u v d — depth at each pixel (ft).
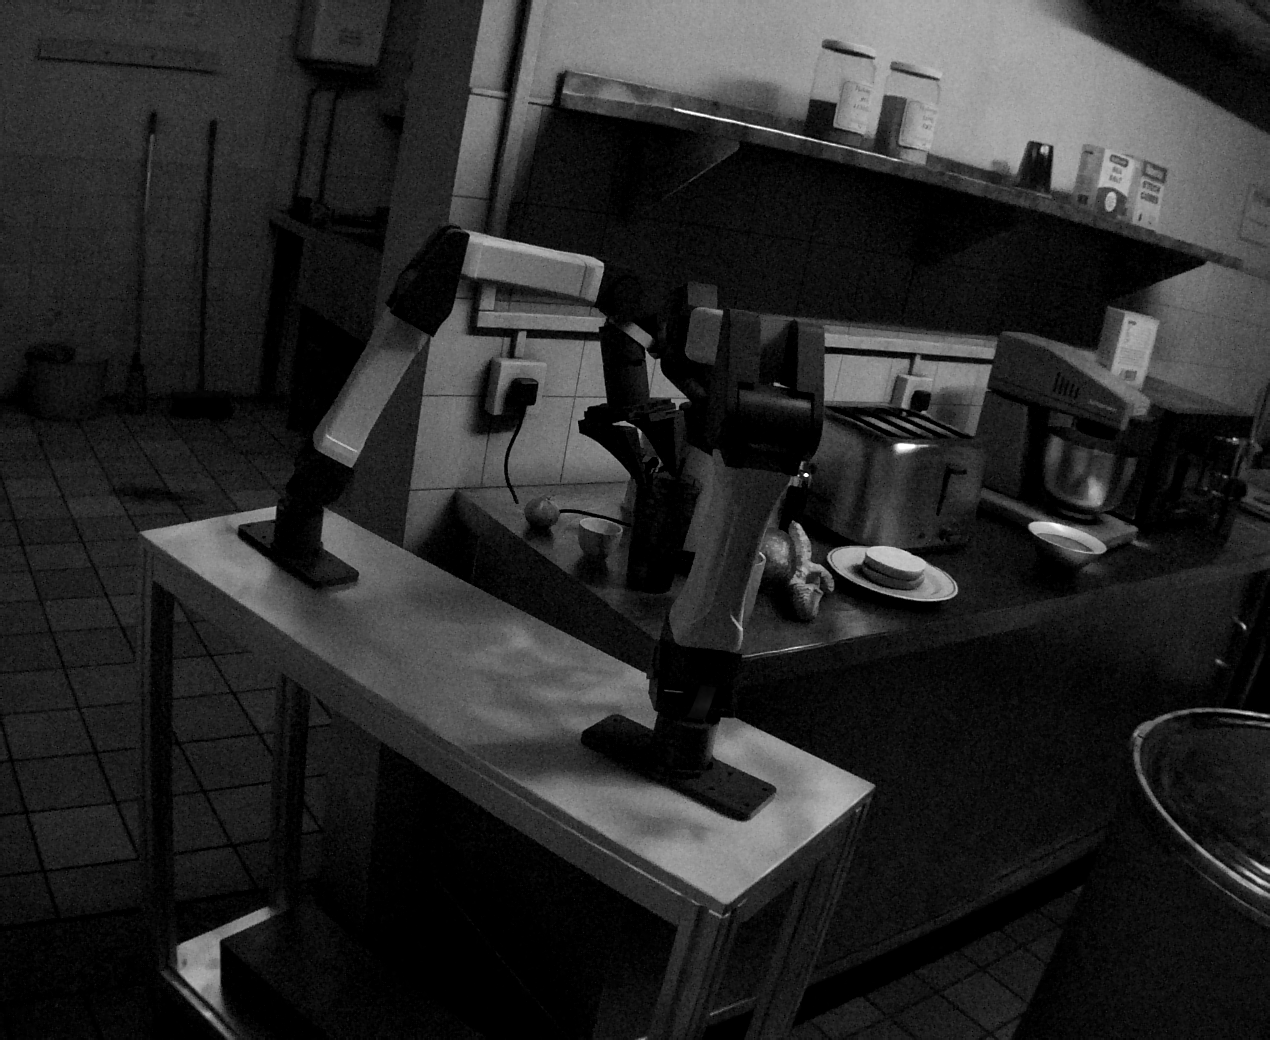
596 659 4.511
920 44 6.785
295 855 6.083
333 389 15.417
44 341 15.264
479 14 5.166
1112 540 7.039
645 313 4.911
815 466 5.987
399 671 4.116
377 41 15.811
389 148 17.337
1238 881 3.469
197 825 7.445
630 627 4.810
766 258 6.646
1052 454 7.088
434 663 4.228
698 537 5.389
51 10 13.639
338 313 14.405
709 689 3.698
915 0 6.637
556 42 5.424
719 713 3.700
